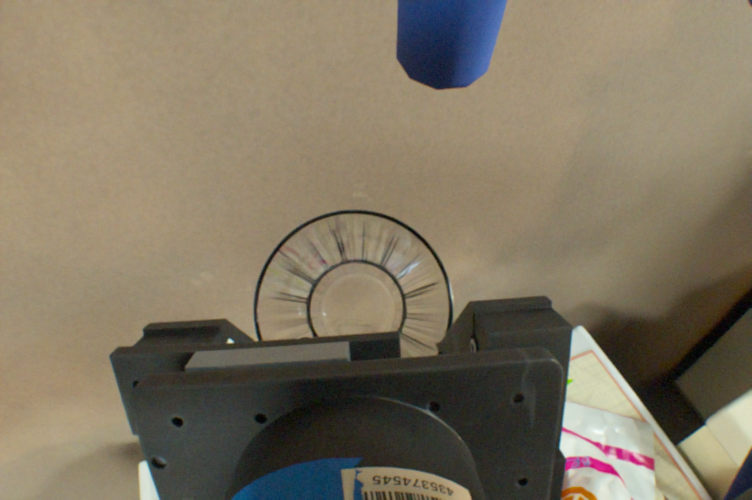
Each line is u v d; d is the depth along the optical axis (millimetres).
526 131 363
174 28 217
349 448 79
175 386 92
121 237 294
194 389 93
